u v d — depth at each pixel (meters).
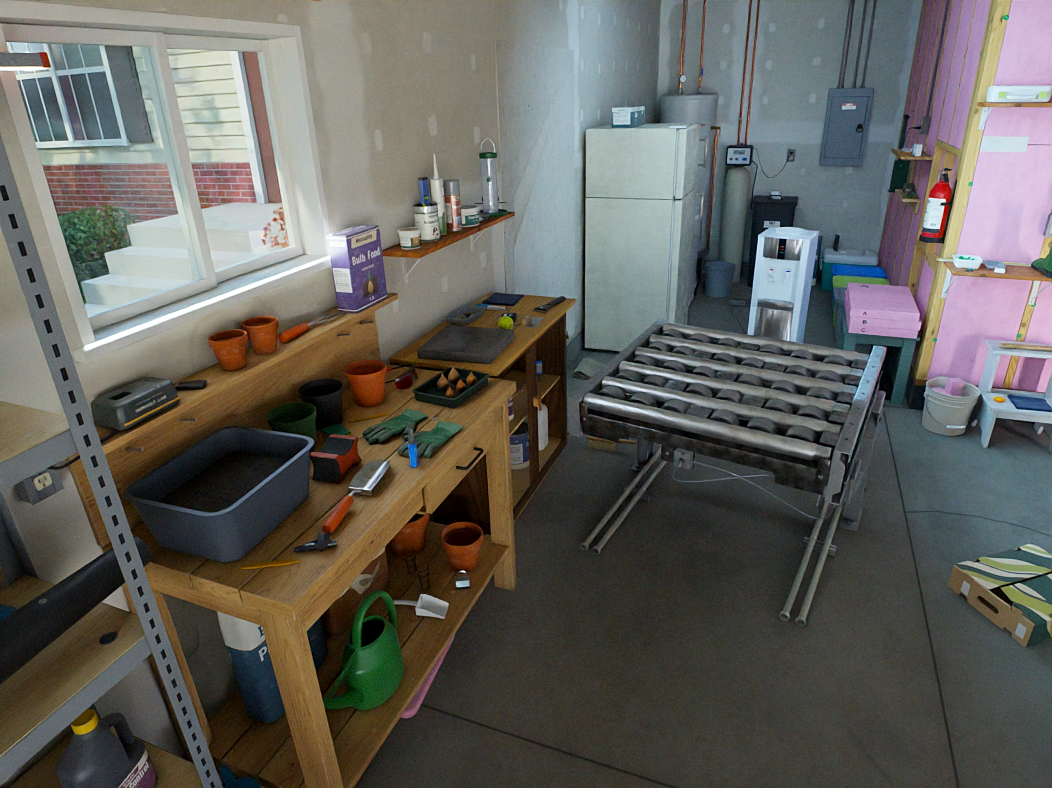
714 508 3.105
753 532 2.926
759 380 2.581
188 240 1.765
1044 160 3.238
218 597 1.430
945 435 3.653
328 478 1.725
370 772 1.938
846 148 5.929
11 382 1.289
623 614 2.499
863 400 2.304
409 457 1.835
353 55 2.131
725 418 2.314
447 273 2.923
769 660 2.268
